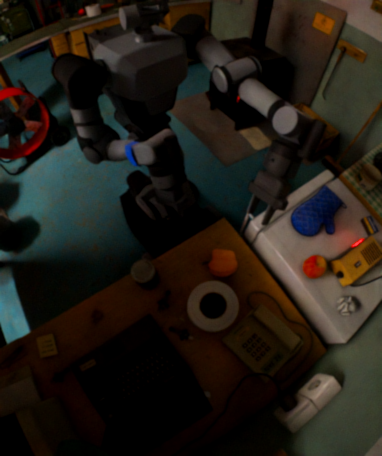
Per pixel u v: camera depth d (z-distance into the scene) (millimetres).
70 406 608
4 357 660
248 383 660
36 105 2525
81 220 1763
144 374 653
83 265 1602
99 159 748
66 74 490
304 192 884
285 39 1740
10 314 1413
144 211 1514
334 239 789
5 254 1621
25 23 3995
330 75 1596
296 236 794
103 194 1870
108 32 586
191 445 567
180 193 745
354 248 707
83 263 1609
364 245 706
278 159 507
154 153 610
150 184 1505
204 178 1943
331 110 1845
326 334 712
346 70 1476
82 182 1928
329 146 2037
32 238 1689
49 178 1956
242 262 846
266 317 693
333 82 1652
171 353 685
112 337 724
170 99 742
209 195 1868
